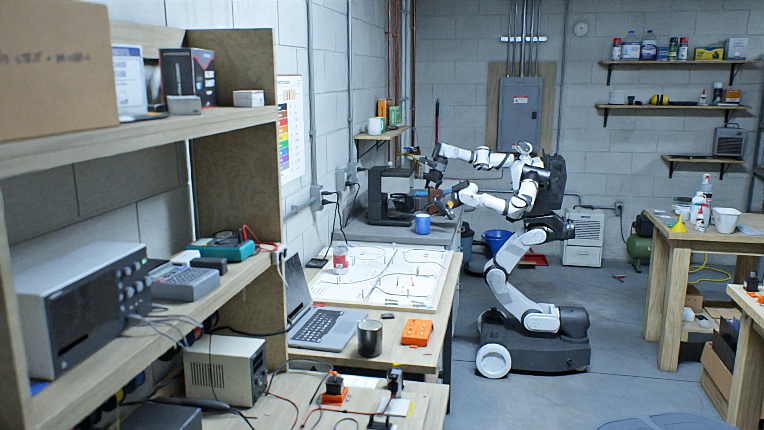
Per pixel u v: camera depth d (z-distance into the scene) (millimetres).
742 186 5308
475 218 5850
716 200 5377
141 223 1489
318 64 2836
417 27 5555
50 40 819
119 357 1003
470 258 5633
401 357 1864
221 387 1582
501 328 3677
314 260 2799
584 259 5416
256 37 1564
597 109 5405
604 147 5465
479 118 5629
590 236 5359
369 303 2255
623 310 4448
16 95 764
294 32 2497
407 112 5161
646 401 3217
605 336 4008
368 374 1897
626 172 5476
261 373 1628
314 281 2494
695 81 5195
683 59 5005
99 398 931
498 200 3039
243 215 1686
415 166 5709
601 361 3663
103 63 931
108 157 1353
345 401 1591
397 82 4740
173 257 1548
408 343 1944
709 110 5224
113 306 1056
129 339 1071
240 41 1575
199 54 1398
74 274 975
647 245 5218
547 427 2982
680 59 5014
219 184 1680
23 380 778
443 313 2205
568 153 5540
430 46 5570
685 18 5102
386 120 4119
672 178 5409
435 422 1517
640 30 5191
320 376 1748
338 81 3191
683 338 3477
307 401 1615
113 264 1052
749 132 5203
